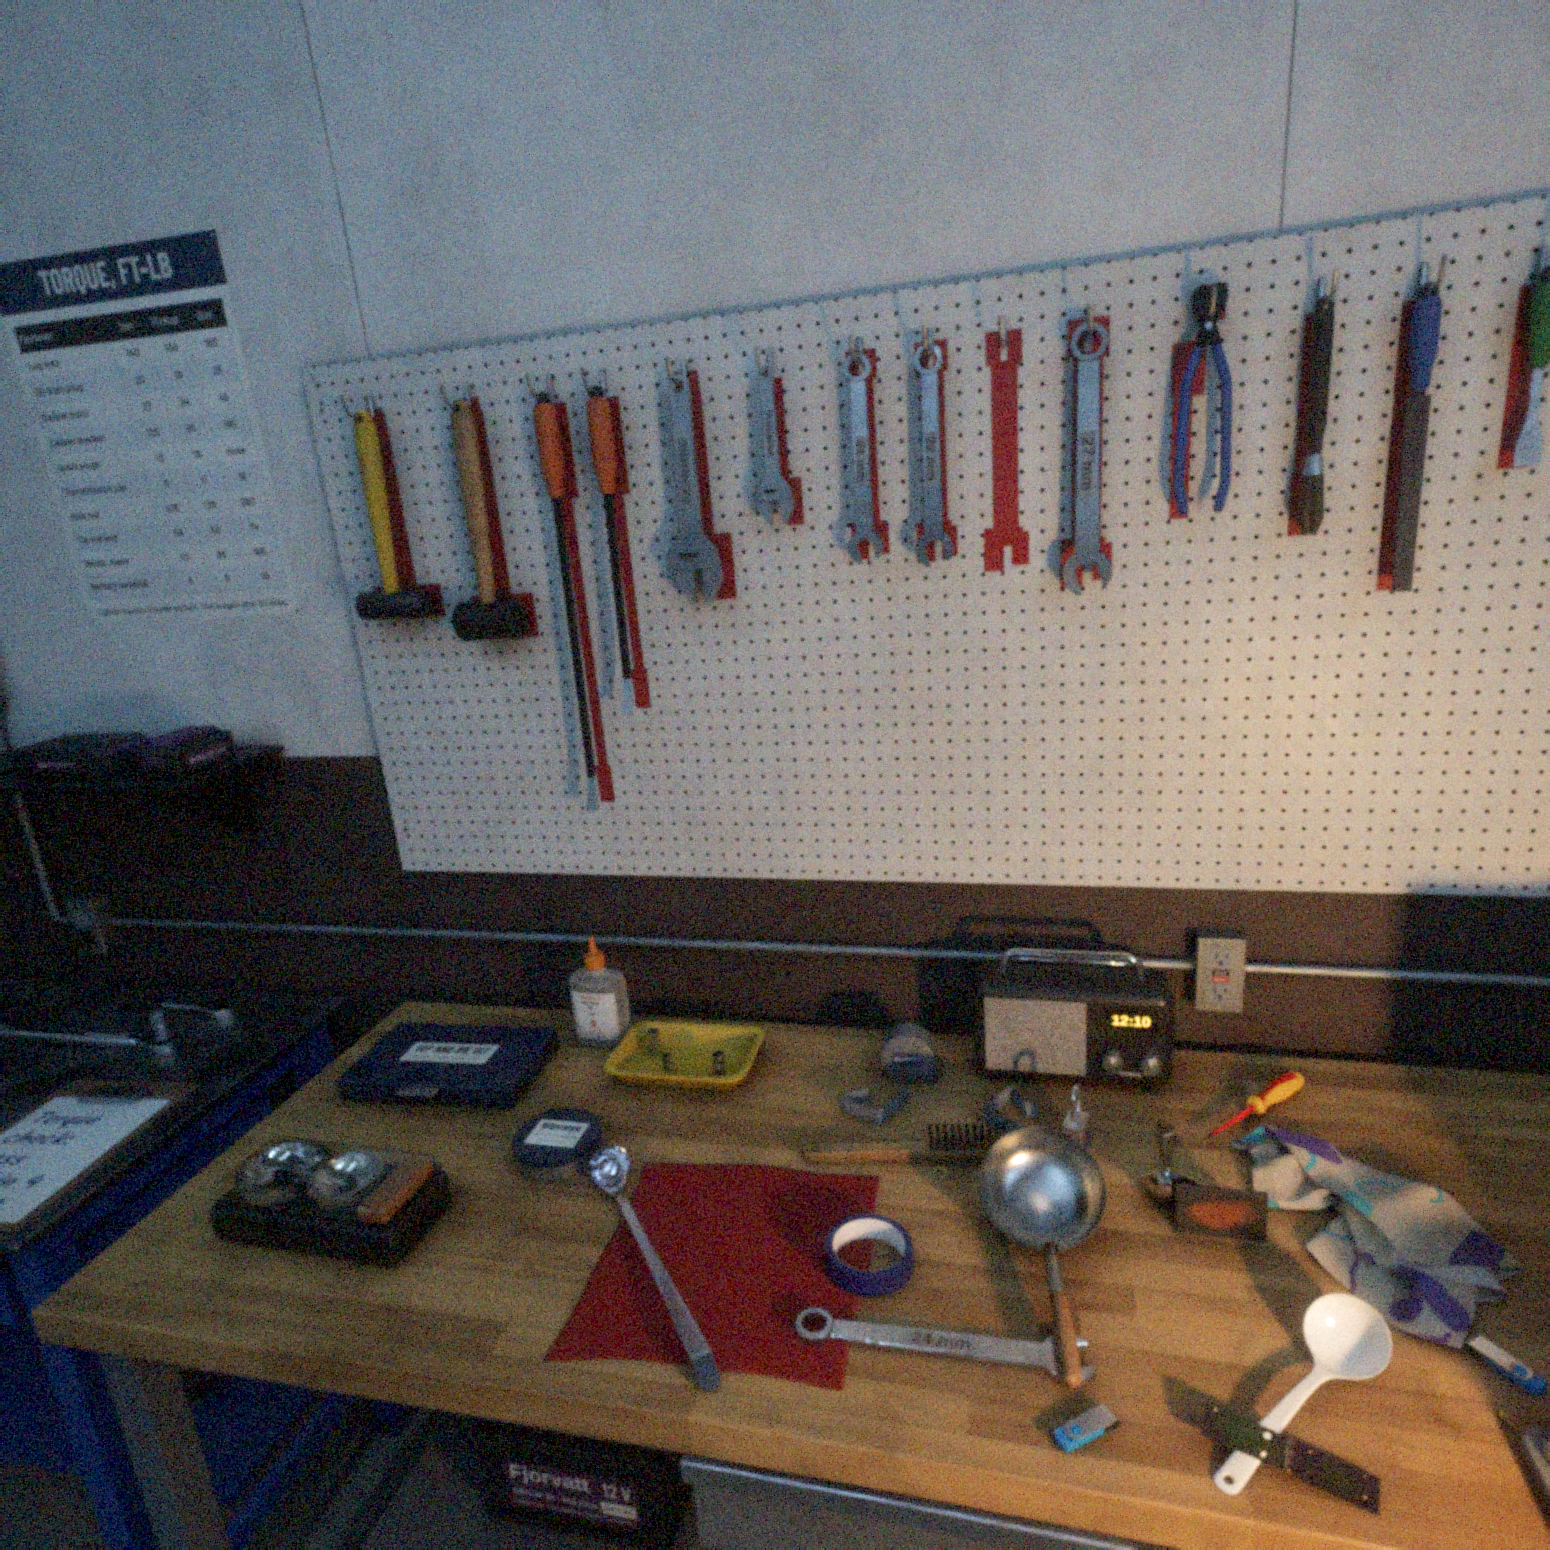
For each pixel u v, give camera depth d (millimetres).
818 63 1236
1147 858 1402
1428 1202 1089
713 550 1386
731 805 1540
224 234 1494
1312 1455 862
